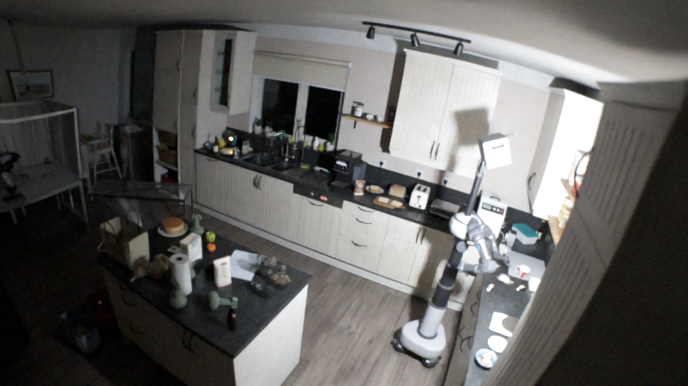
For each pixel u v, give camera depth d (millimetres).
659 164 487
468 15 1123
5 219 3444
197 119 4116
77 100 4787
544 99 2978
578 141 2281
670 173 481
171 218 2514
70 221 3768
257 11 2301
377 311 3402
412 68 3093
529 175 3175
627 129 634
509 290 2422
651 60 788
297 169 4094
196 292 1952
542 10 701
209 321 1765
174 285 1724
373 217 3524
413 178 3826
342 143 4056
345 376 2608
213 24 4232
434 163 3331
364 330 3132
